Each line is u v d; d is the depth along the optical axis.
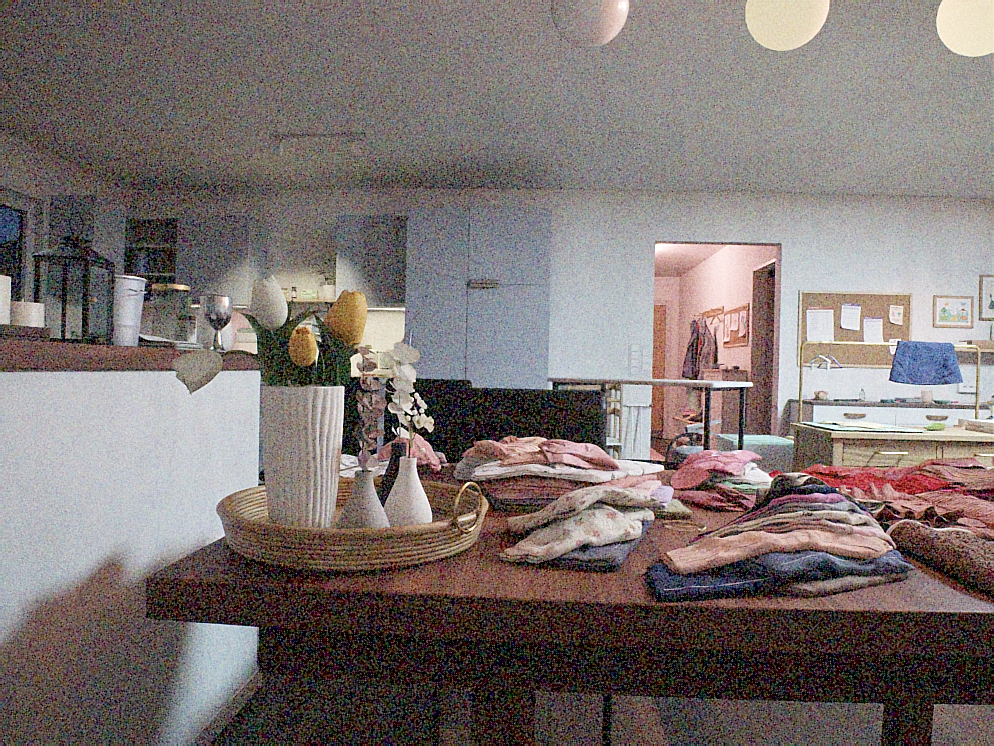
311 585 0.732
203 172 4.982
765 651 0.693
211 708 1.703
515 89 3.392
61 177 4.626
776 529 0.849
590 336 5.269
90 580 1.224
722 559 0.771
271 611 0.729
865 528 0.866
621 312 5.252
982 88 3.128
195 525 1.617
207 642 1.682
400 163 4.695
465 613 0.714
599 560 0.817
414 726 1.801
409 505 0.885
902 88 3.186
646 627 0.701
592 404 2.057
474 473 1.222
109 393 1.275
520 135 4.072
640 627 0.702
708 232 5.202
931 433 2.839
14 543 1.035
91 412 1.222
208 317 1.761
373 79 3.305
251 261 5.145
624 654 0.767
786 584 0.737
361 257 5.031
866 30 2.659
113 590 1.294
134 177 5.129
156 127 4.013
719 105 3.509
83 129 4.044
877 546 0.802
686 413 8.119
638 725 1.830
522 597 0.713
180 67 3.177
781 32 1.144
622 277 5.250
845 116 3.578
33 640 1.075
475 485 0.866
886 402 4.705
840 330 5.127
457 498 0.830
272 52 3.020
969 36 1.127
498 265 4.694
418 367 4.736
